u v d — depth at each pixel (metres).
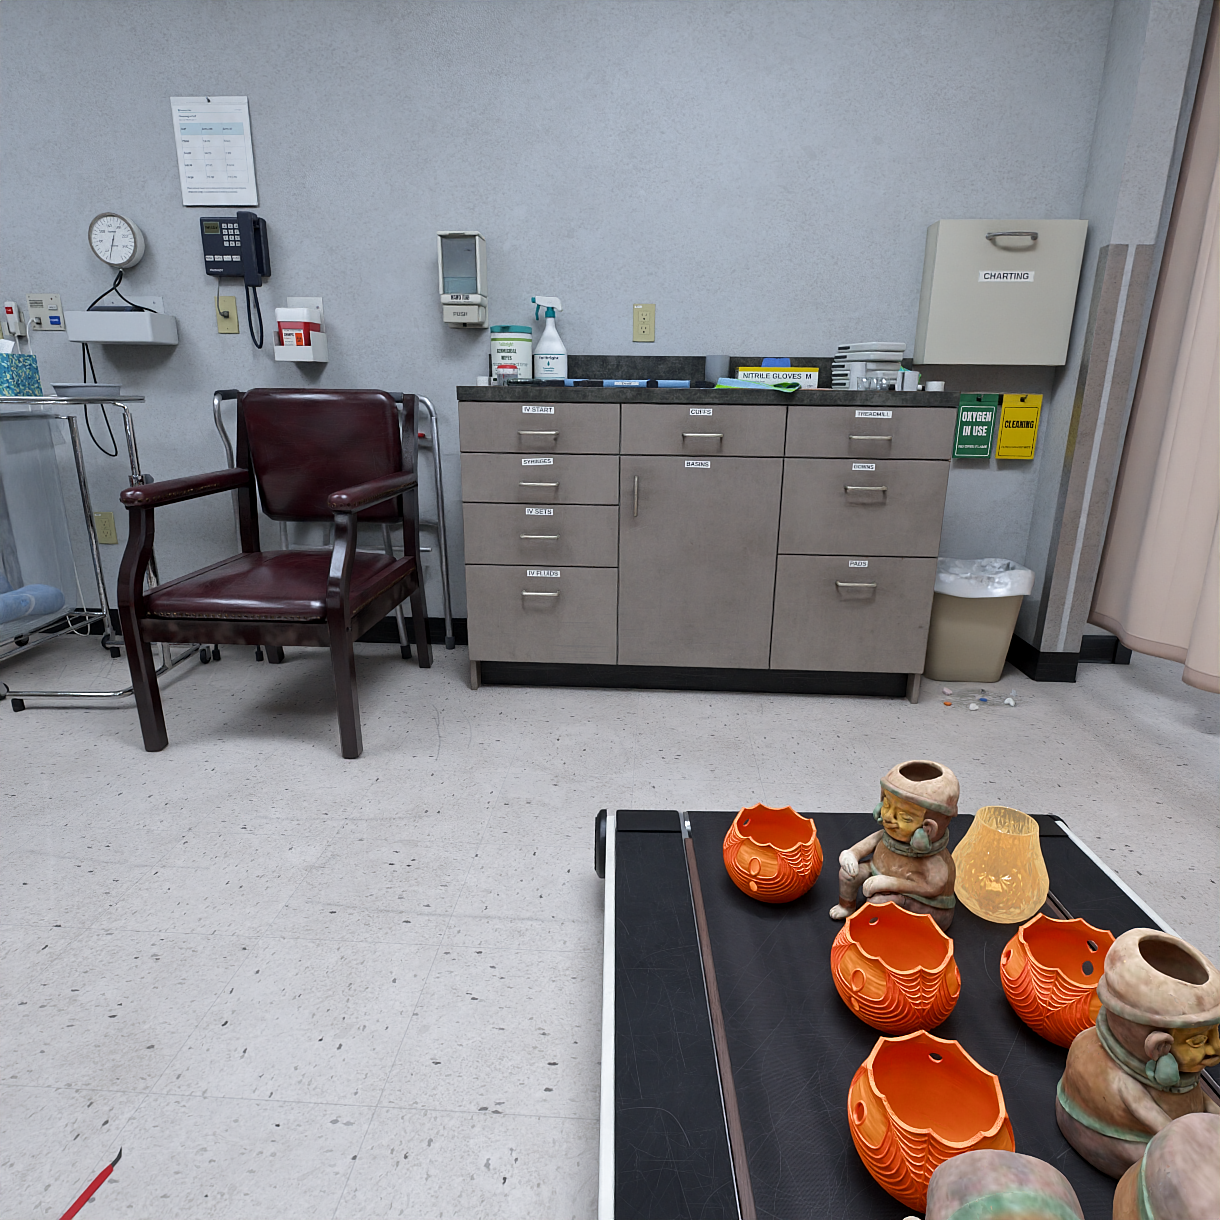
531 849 1.576
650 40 2.276
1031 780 1.881
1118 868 1.536
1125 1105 0.721
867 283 2.422
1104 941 0.935
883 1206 0.722
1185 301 2.380
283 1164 0.934
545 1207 0.888
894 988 0.873
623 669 2.412
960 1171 0.606
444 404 2.595
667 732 2.121
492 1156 0.946
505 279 2.477
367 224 2.455
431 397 2.591
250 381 2.609
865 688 2.386
